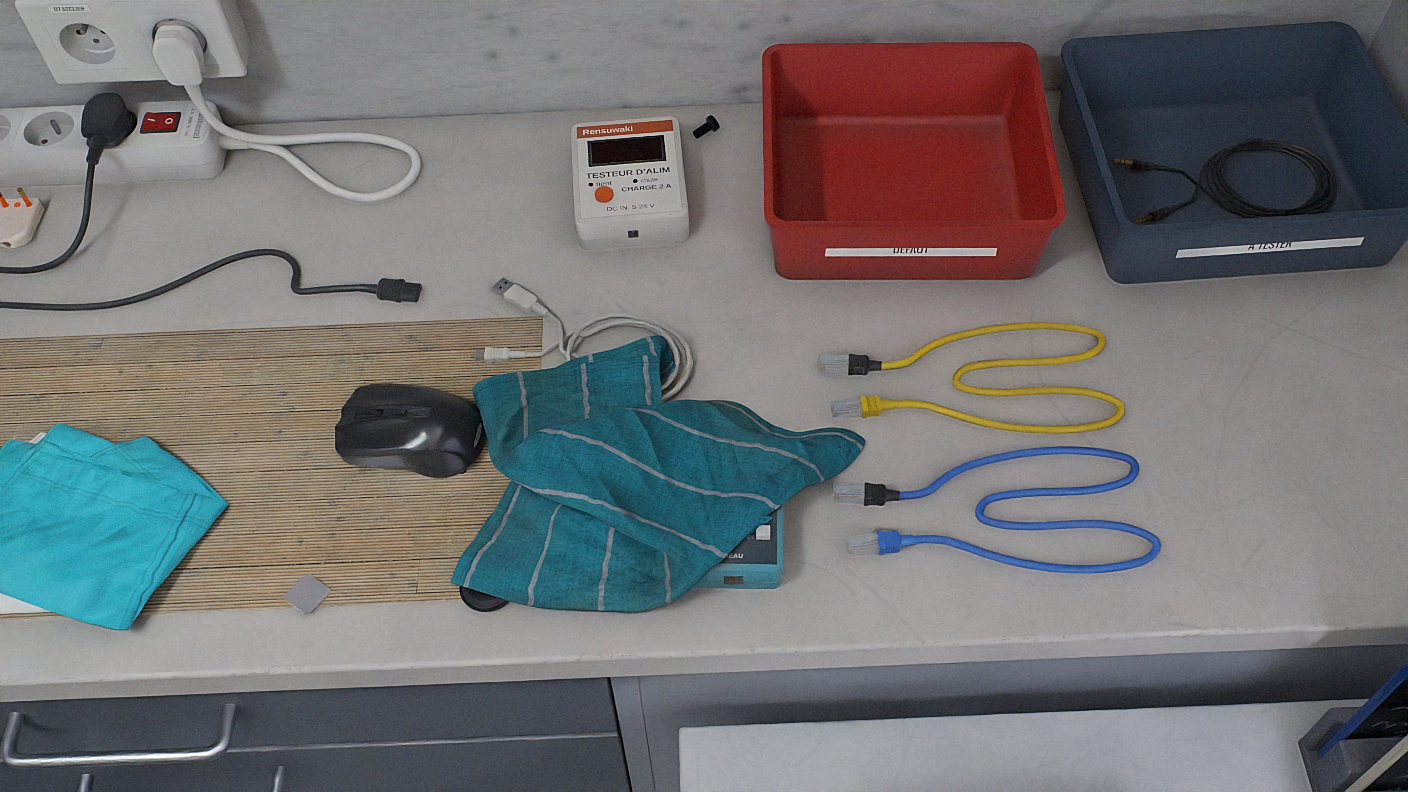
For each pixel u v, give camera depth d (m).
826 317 1.016
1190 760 0.914
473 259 1.058
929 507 0.919
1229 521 0.906
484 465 0.945
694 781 0.915
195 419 0.975
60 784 1.055
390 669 0.864
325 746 1.011
